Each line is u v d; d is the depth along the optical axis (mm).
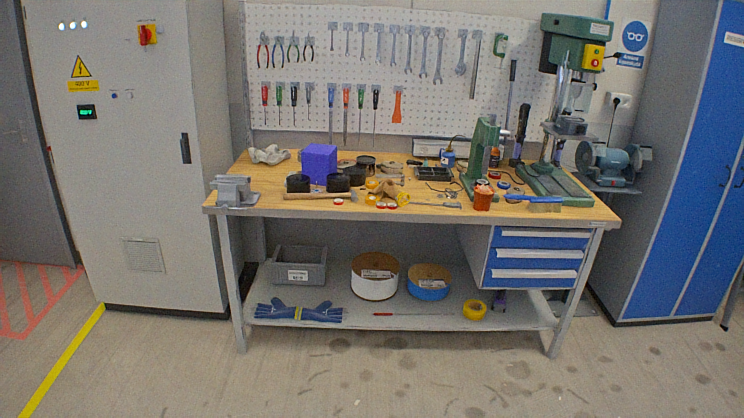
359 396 1898
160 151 1803
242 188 1552
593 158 2063
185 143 1784
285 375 1989
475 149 1858
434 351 2178
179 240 2015
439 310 2185
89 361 1932
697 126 1759
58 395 1711
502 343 2238
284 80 2086
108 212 1943
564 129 1754
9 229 2501
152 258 2054
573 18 1558
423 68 2016
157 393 1816
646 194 2104
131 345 2071
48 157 2331
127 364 1951
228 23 2002
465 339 2265
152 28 1554
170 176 1859
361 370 2044
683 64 1773
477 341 2252
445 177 1954
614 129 2248
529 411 1824
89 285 2486
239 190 1556
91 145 1784
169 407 1754
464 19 1949
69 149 1790
